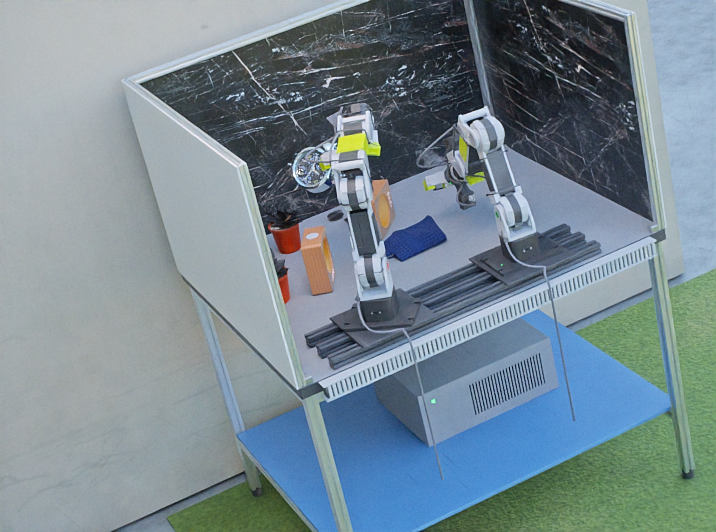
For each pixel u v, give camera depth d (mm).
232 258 3847
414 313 3865
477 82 4721
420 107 4665
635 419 4315
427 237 4255
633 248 4018
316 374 3798
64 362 4568
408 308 3895
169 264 4610
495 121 3937
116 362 4638
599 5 3924
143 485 4810
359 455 4459
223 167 3598
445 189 4592
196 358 4748
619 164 4166
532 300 3929
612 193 4262
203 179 3814
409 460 4381
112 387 4659
